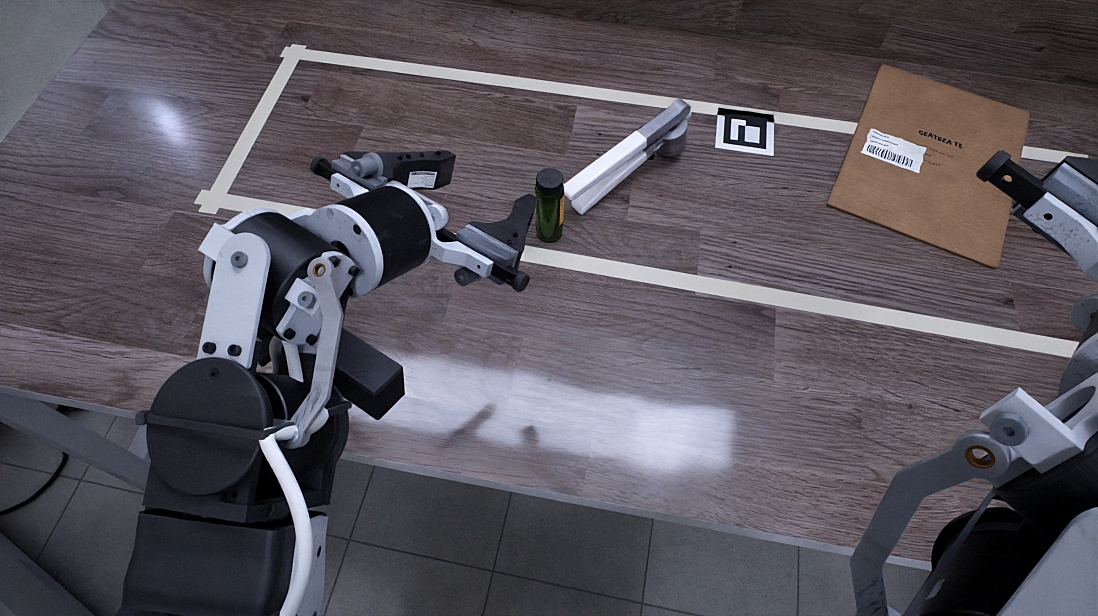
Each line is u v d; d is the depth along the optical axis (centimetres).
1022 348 72.8
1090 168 25.3
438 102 90.6
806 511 63.6
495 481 64.8
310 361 37.1
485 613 126.1
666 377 70.5
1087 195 24.4
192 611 29.5
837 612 127.0
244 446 29.5
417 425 67.4
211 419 30.1
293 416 30.9
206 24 98.2
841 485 64.9
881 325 74.0
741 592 128.6
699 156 86.3
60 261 76.8
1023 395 16.5
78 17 211.6
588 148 86.7
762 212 81.8
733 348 72.3
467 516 135.1
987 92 93.2
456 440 66.7
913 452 66.7
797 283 76.7
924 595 20.2
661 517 65.0
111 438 142.1
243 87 91.6
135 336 72.0
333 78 92.7
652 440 67.0
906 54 95.1
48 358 70.6
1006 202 82.7
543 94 91.6
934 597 21.5
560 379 70.2
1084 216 24.4
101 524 133.2
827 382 70.5
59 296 74.4
